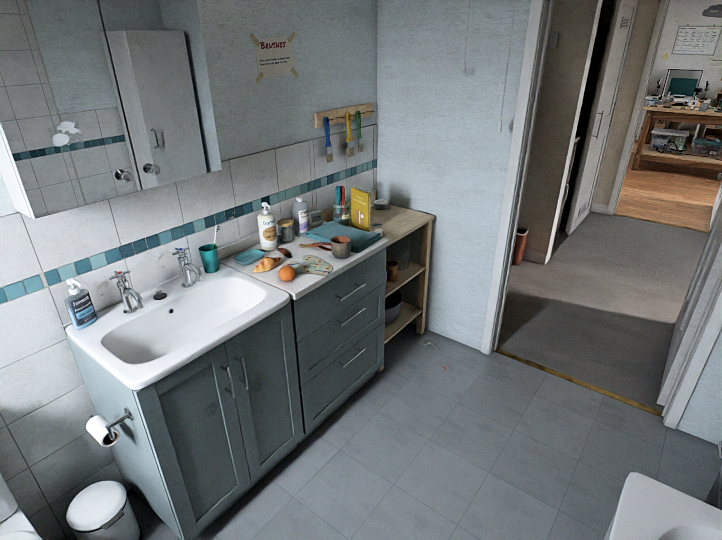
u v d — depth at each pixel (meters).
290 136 2.048
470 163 2.286
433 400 2.331
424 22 2.155
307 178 2.203
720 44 7.296
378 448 2.060
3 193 1.242
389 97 2.428
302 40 1.945
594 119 3.748
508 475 1.926
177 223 1.700
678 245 4.031
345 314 1.982
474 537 1.686
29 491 1.524
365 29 2.247
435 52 2.178
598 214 4.741
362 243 1.984
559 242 4.091
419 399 2.338
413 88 2.322
